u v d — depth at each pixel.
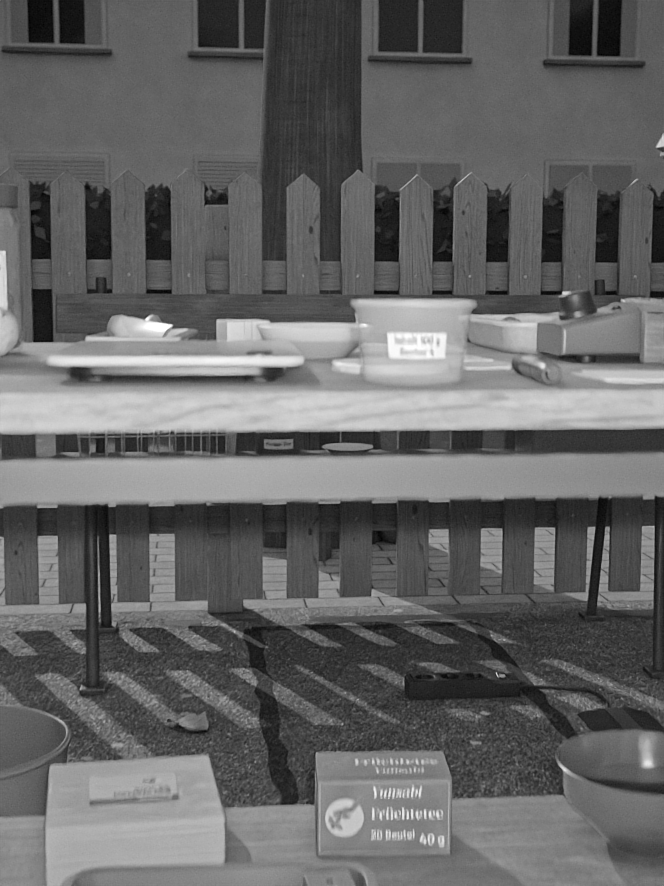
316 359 1.141
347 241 3.258
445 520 3.390
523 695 2.744
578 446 2.913
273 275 3.268
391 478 0.878
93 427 0.813
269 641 3.137
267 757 2.388
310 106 4.290
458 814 1.386
